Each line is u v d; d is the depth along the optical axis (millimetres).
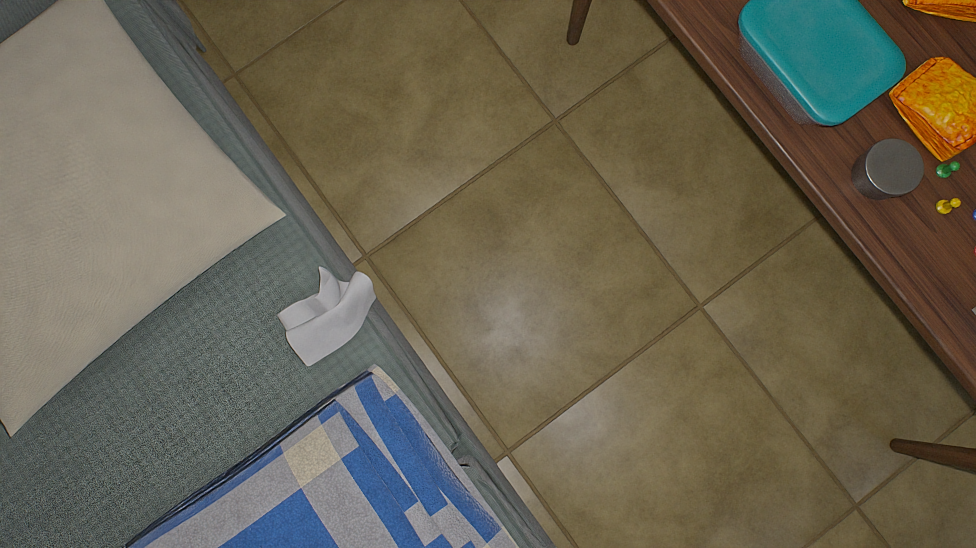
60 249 744
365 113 1335
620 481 1243
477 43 1354
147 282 768
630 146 1326
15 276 740
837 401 1261
